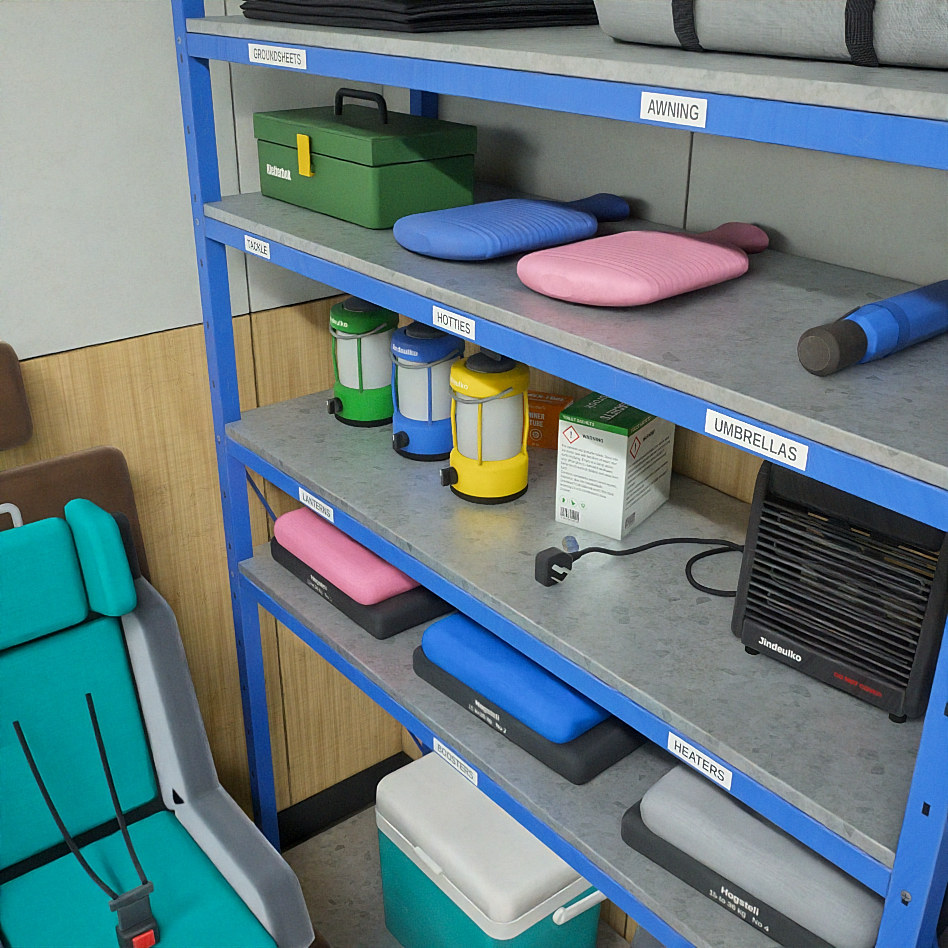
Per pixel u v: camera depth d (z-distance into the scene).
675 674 1.195
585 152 1.646
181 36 1.579
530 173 1.751
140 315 1.844
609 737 1.429
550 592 1.348
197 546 2.066
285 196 1.666
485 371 1.500
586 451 1.447
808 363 0.994
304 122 1.582
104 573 1.520
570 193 1.693
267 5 1.488
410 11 1.268
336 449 1.733
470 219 1.359
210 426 1.999
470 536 1.476
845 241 1.346
